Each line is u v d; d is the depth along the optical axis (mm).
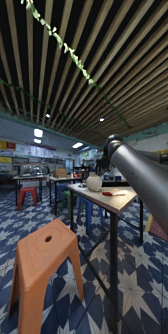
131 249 716
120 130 2648
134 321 375
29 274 280
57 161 5626
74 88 1557
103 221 1051
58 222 561
